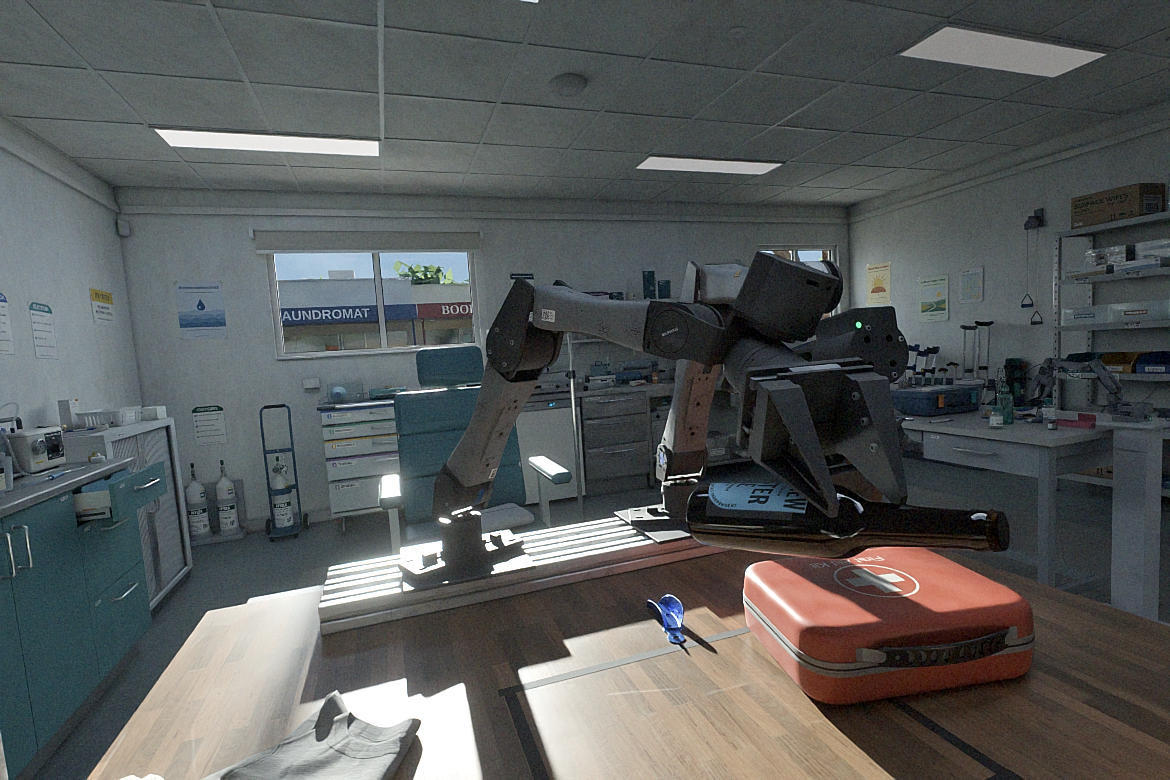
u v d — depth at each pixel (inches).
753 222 225.45
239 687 25.48
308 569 136.74
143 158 137.26
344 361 178.15
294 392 173.93
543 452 178.34
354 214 175.63
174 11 82.75
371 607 30.56
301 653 28.15
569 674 24.78
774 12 93.10
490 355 29.13
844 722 20.59
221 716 23.42
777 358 18.92
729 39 100.56
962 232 194.95
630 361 197.28
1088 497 152.25
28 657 67.78
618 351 209.33
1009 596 22.74
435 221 184.80
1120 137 151.10
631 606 30.88
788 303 19.08
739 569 34.88
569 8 88.33
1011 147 173.82
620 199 204.80
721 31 97.79
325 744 20.43
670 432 37.45
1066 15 99.97
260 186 163.88
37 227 118.59
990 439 91.58
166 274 161.11
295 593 36.00
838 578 25.18
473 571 32.62
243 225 166.72
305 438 175.73
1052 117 150.26
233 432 169.08
